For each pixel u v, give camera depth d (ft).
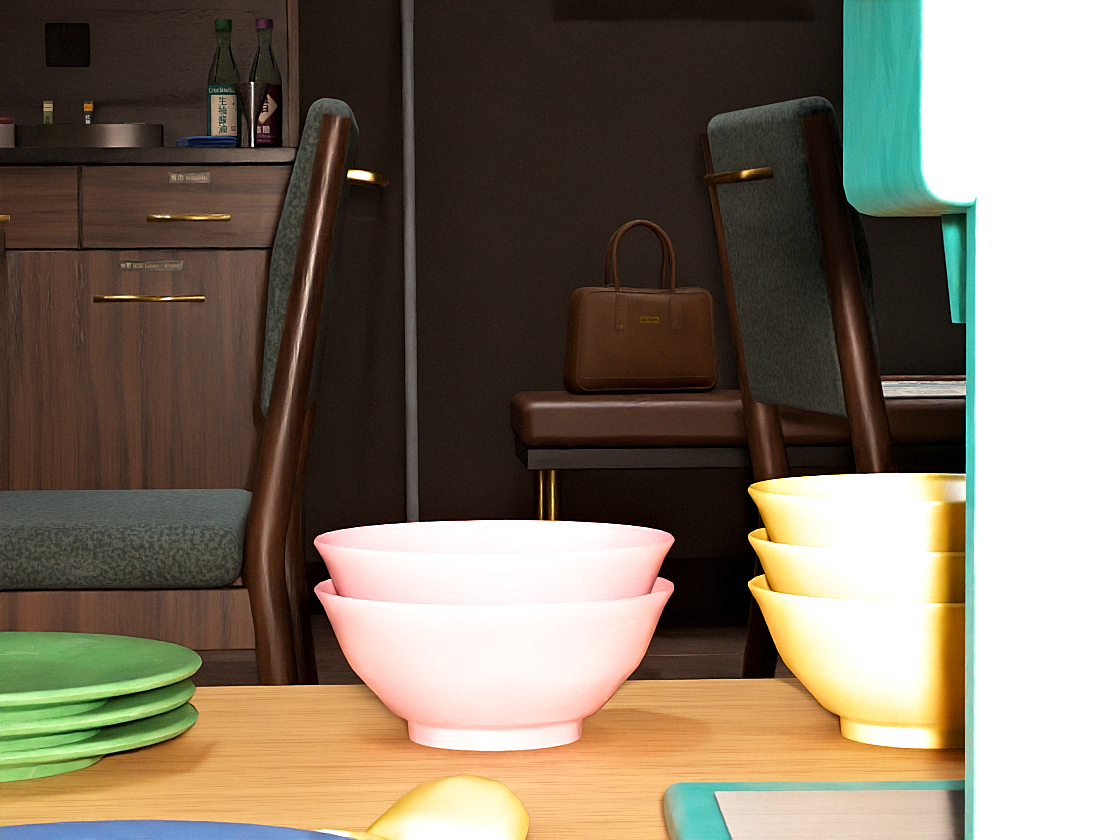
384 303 19.074
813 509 3.150
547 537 3.467
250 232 17.352
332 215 8.968
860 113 2.283
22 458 17.328
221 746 3.240
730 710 3.481
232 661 16.934
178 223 17.318
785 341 9.598
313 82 18.963
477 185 19.076
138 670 3.151
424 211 19.060
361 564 3.154
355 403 19.096
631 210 19.157
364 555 3.140
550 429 17.715
